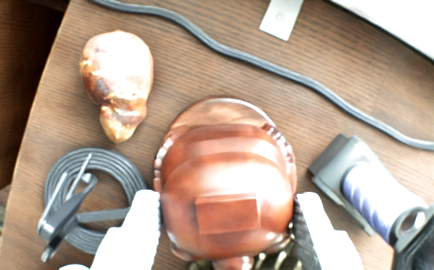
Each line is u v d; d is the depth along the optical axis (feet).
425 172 1.086
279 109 1.069
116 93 0.928
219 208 0.581
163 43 1.050
